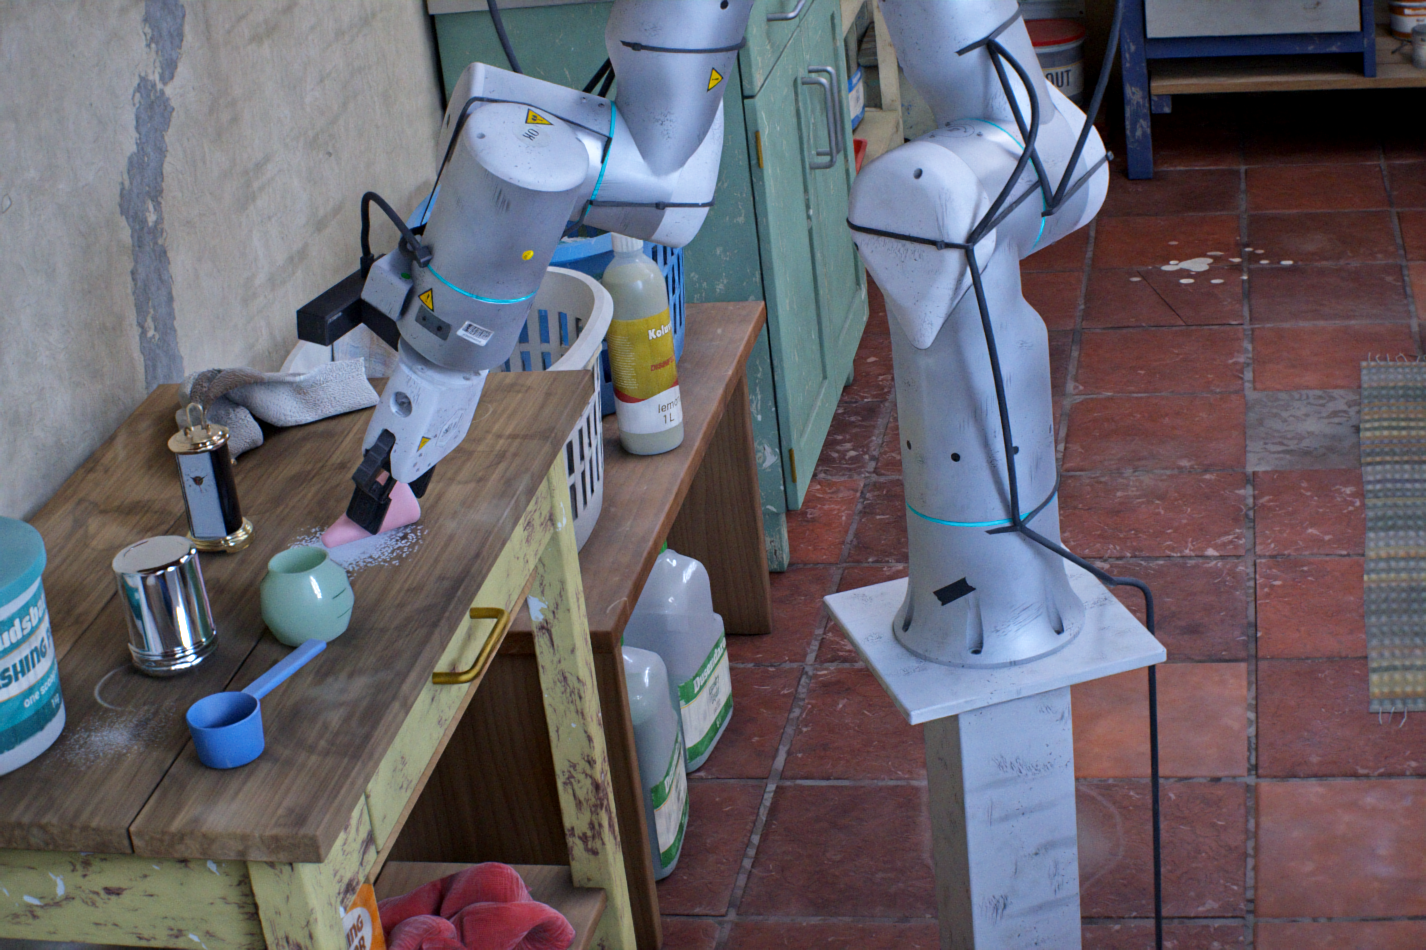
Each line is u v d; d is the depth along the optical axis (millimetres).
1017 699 2051
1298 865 2769
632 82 1914
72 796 1715
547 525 2316
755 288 3407
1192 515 3616
